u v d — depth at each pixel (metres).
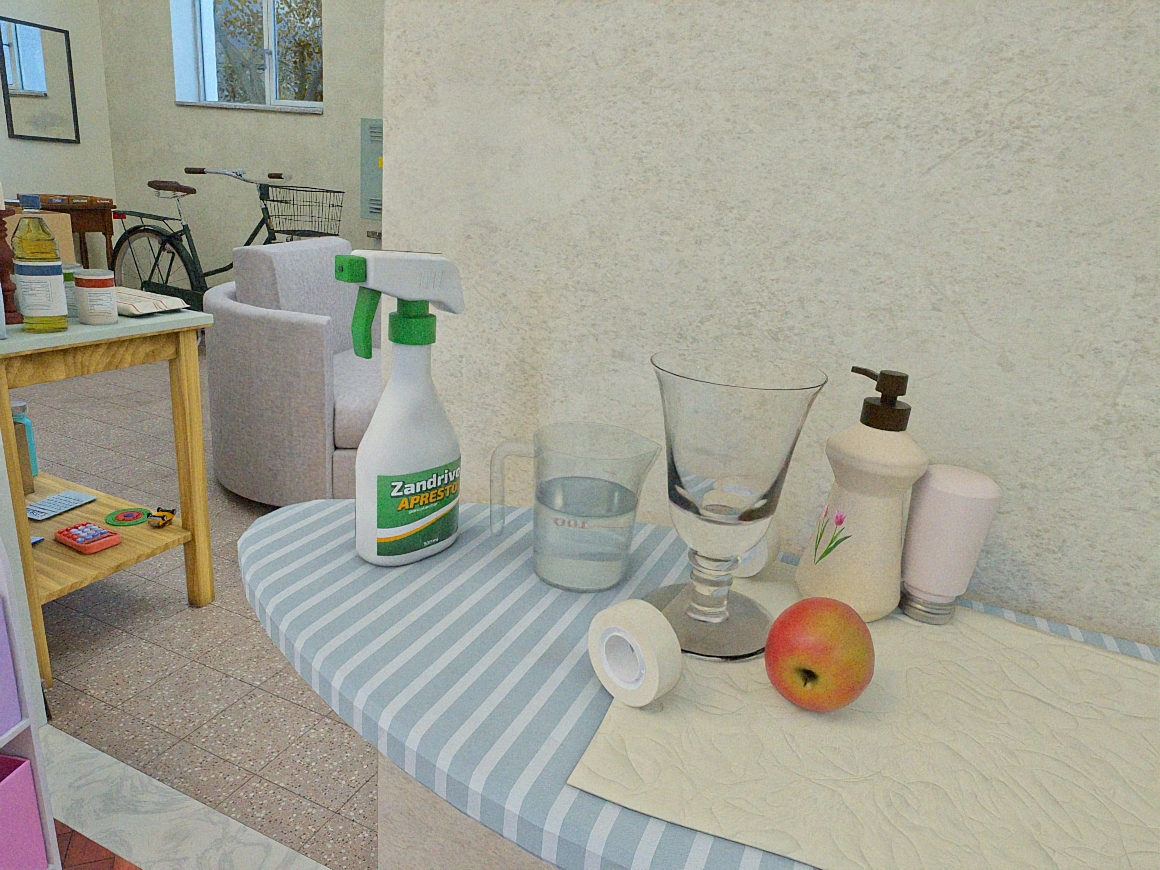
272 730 1.619
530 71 0.662
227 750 1.553
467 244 0.729
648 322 0.677
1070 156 0.525
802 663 0.416
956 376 0.589
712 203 0.629
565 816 0.353
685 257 0.649
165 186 4.182
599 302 0.691
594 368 0.710
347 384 2.567
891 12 0.545
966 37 0.531
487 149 0.696
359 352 0.505
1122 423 0.553
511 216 0.704
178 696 1.693
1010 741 0.431
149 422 3.349
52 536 1.871
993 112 0.536
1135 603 0.579
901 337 0.598
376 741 0.415
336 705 0.438
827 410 0.635
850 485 0.520
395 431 0.531
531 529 0.640
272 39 4.292
